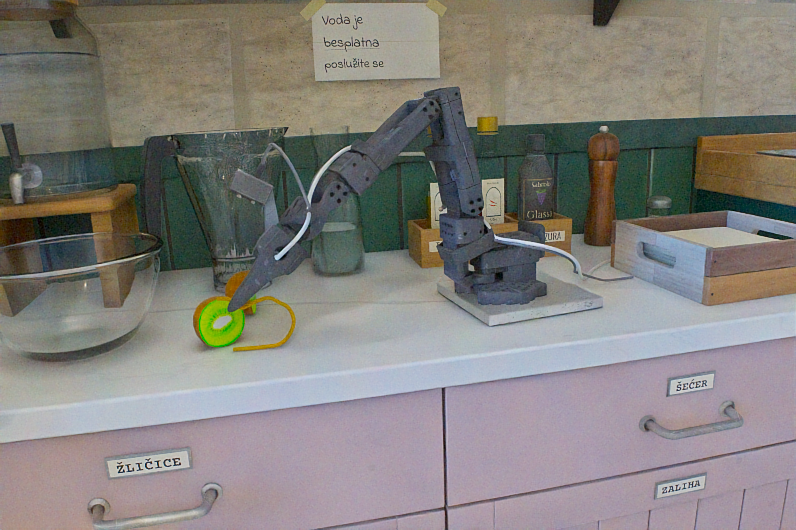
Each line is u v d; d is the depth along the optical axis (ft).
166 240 3.376
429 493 2.235
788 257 2.469
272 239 2.068
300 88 3.338
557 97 3.649
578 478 2.362
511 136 3.620
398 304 2.629
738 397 2.438
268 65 3.275
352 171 2.132
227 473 2.050
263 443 2.052
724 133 3.915
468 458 2.234
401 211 3.620
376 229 3.611
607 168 3.388
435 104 2.195
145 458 1.970
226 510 2.082
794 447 2.577
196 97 3.241
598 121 3.718
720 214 3.119
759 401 2.468
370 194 3.555
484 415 2.204
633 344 2.188
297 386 1.958
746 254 2.411
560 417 2.275
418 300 2.671
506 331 2.264
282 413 2.040
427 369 2.040
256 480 2.079
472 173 2.273
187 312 2.643
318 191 2.196
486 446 2.237
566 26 3.563
